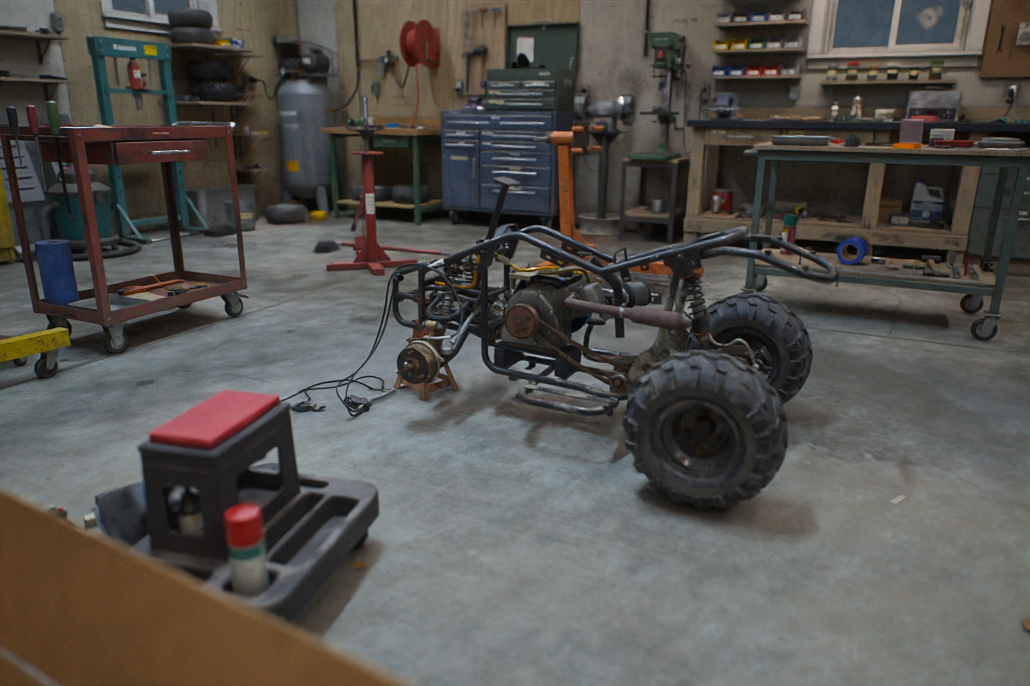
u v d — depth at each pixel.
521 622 1.397
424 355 2.147
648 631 1.376
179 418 1.382
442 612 1.423
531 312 2.154
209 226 6.067
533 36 6.111
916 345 3.132
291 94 6.629
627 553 1.621
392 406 2.424
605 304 2.246
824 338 3.219
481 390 2.572
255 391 2.543
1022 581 1.536
